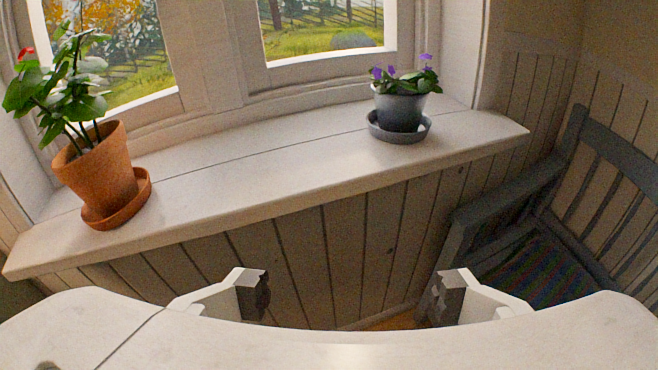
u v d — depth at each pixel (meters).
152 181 0.372
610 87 0.413
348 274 0.699
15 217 0.272
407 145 0.383
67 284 0.420
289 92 0.490
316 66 0.493
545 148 0.684
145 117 0.438
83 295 0.060
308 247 0.575
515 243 0.717
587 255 0.564
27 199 0.299
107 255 0.278
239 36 0.413
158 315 0.059
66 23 0.162
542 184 0.603
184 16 0.343
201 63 0.394
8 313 0.247
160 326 0.055
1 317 0.218
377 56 0.514
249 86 0.477
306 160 0.373
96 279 0.442
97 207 0.280
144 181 0.366
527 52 0.422
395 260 0.736
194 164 0.396
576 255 0.612
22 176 0.291
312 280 0.663
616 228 0.478
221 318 0.090
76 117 0.204
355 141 0.402
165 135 0.446
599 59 0.414
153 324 0.055
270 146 0.413
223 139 0.451
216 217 0.301
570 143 0.579
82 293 0.060
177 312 0.063
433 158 0.355
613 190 0.452
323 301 0.756
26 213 0.292
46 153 0.352
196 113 0.455
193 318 0.061
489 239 0.752
